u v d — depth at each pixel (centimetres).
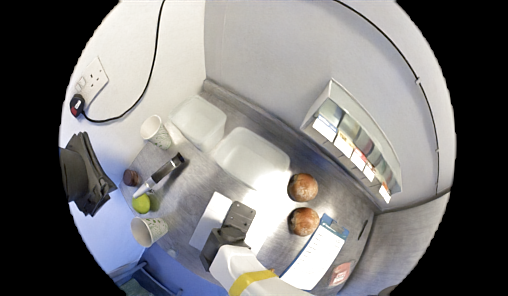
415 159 11.1
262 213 30.4
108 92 8.9
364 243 27.7
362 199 37.3
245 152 37.6
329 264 22.9
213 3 13.8
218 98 44.8
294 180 34.1
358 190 35.4
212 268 9.1
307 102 29.5
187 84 37.3
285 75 26.9
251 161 36.7
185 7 10.9
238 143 38.4
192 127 37.1
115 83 9.9
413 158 11.9
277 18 14.9
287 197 34.0
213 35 24.8
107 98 9.3
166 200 25.0
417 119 7.4
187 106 40.3
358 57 12.5
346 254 25.3
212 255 11.5
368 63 11.7
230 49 27.6
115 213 17.4
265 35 19.9
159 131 24.0
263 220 28.0
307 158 41.8
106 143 13.3
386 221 25.7
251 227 26.5
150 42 12.3
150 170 27.0
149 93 23.7
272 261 23.5
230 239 14.4
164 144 28.8
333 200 36.4
